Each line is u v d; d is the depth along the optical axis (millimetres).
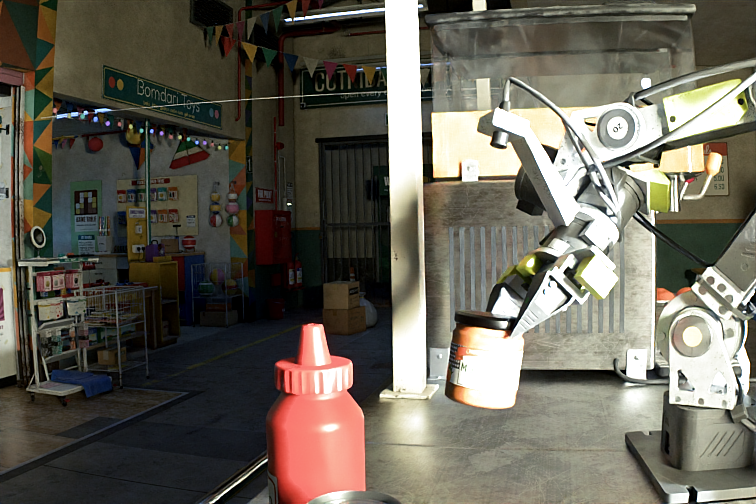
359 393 4729
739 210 6224
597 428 733
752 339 1210
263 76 9009
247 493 2877
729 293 535
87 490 2833
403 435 744
